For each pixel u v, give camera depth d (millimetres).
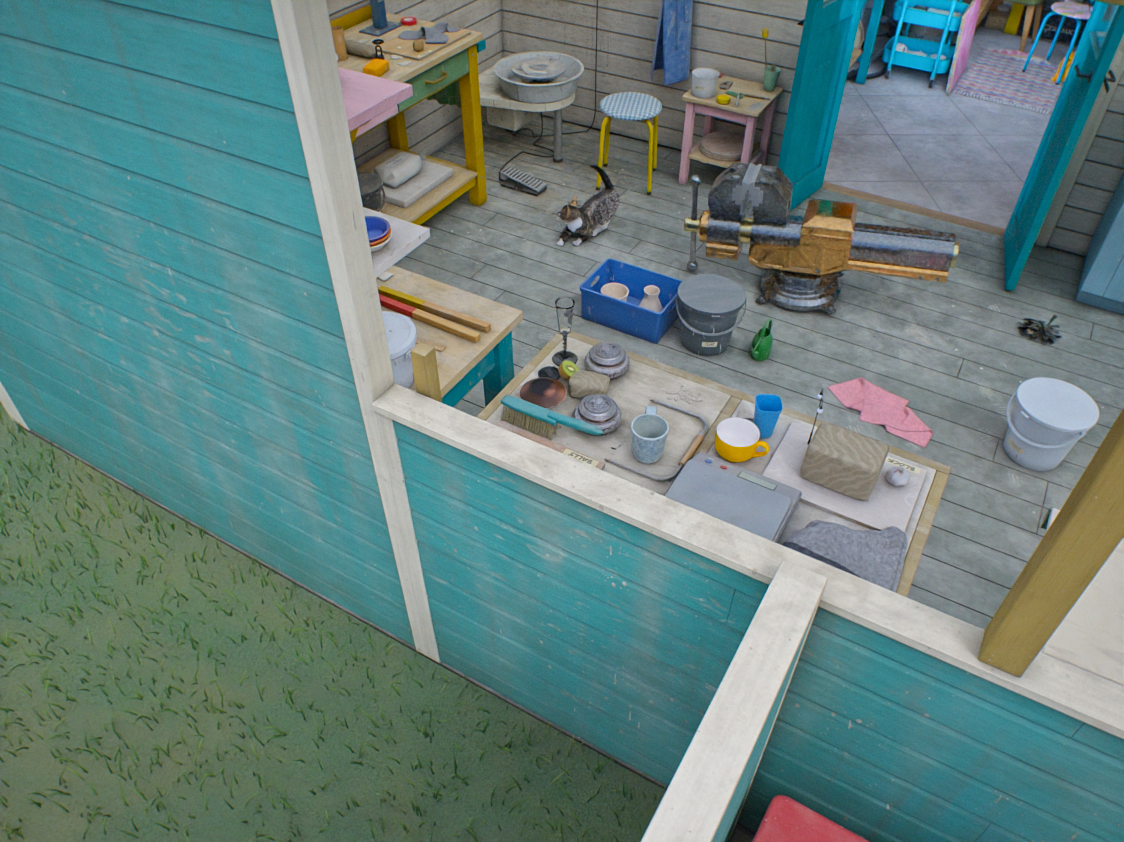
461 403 3381
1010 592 1319
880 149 5026
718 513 1814
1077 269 4104
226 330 1976
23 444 3198
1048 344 3671
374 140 4466
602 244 4239
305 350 1844
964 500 3016
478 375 2388
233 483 2512
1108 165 3881
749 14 4302
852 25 4006
